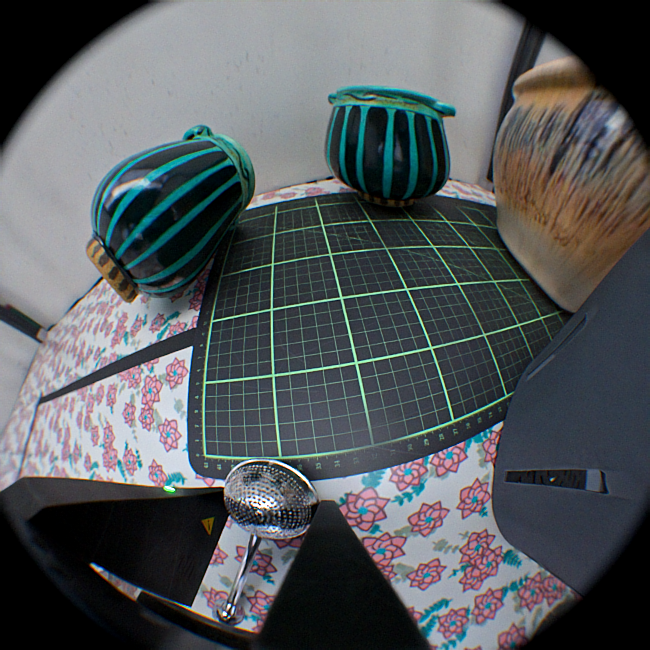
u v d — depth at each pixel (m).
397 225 0.207
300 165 0.270
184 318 0.168
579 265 0.079
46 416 0.102
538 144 0.057
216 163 0.115
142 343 0.159
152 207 0.084
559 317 0.132
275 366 0.136
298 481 0.078
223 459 0.105
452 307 0.149
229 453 0.107
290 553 0.073
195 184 0.104
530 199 0.098
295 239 0.203
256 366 0.137
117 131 0.094
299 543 0.077
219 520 0.064
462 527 0.068
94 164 0.104
